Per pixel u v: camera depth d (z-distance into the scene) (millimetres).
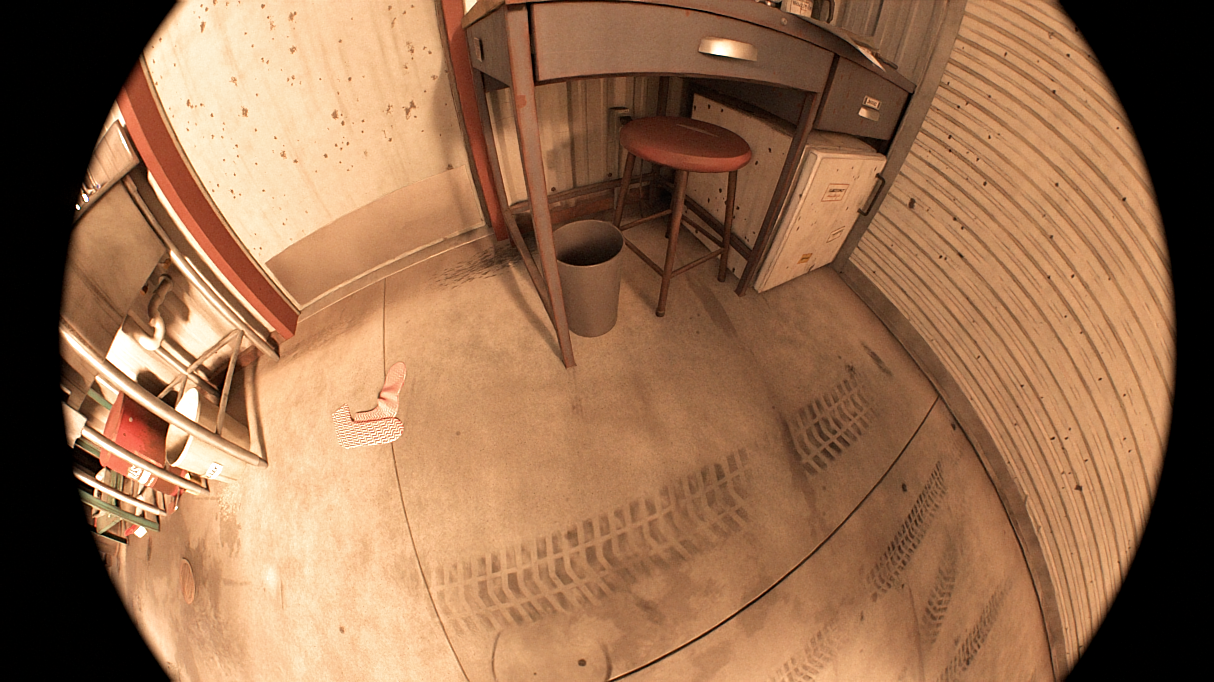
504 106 725
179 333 439
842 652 372
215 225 415
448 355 792
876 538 518
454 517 563
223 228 454
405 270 989
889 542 506
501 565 516
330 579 423
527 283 944
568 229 708
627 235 1086
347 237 817
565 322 637
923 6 276
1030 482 393
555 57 246
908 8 320
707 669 397
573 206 1106
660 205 1211
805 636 414
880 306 907
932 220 612
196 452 337
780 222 729
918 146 546
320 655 295
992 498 500
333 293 926
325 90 447
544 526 570
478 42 346
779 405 729
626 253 1028
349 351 787
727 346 827
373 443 633
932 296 707
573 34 231
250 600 299
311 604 369
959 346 644
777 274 854
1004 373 497
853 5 458
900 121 566
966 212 497
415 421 681
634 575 519
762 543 546
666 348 820
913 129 526
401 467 612
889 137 611
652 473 640
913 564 459
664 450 669
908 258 742
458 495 591
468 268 985
